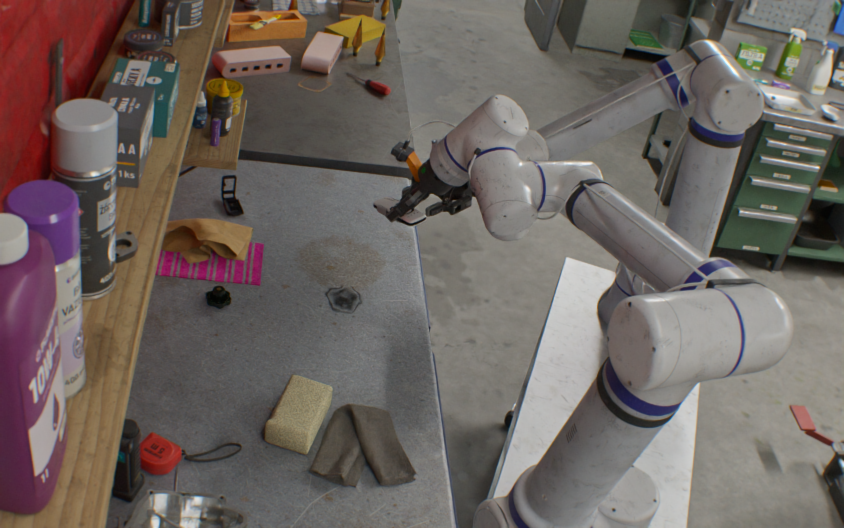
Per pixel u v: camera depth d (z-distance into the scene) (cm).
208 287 223.3
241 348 208.7
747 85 206.1
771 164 413.4
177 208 246.7
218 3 162.6
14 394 63.4
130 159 109.5
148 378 195.3
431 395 208.4
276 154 278.8
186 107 130.1
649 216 164.9
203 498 151.9
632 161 520.8
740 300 134.6
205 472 178.5
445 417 333.4
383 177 278.4
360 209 262.4
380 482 183.9
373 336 220.8
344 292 231.5
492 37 629.9
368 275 239.2
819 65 419.9
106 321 92.3
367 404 202.3
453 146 186.2
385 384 208.4
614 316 135.7
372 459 187.1
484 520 176.7
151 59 132.9
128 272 99.1
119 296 95.7
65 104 85.6
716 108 208.9
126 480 164.9
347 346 216.2
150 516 153.2
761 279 447.9
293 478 181.9
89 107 85.9
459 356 361.3
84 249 90.4
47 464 70.7
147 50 137.2
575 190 177.2
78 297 78.4
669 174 481.8
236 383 199.7
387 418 196.7
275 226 248.6
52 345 68.8
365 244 249.6
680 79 222.5
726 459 341.0
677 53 225.6
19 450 66.7
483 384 351.0
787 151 409.8
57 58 107.1
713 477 332.1
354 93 319.1
